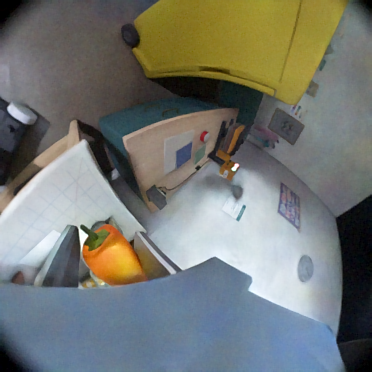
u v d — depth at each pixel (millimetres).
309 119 892
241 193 1143
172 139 566
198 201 1022
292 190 1326
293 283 503
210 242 802
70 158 138
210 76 461
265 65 224
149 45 331
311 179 1360
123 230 465
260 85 336
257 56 205
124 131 420
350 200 672
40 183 83
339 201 914
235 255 742
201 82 1273
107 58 304
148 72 614
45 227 104
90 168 200
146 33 227
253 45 164
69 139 240
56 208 134
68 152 133
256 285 562
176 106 750
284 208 1067
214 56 314
